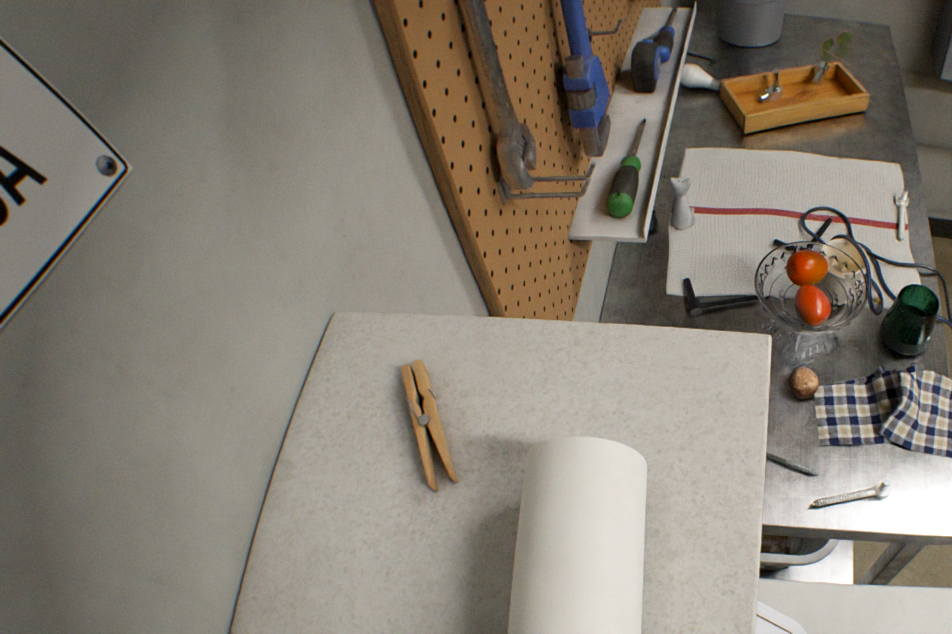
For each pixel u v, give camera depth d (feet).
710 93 4.780
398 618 0.898
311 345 1.120
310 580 0.917
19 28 0.493
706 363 1.112
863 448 3.366
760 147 4.463
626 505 0.847
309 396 1.077
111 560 0.641
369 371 1.102
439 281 1.671
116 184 0.597
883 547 6.144
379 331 1.144
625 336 1.137
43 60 0.515
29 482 0.538
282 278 1.001
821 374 3.574
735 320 3.738
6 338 0.509
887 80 4.939
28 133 0.500
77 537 0.593
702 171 4.320
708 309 3.773
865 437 3.390
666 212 4.142
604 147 2.518
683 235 4.031
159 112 0.651
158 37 0.628
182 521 0.778
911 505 3.218
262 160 0.885
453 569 0.938
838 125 4.610
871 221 4.119
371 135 1.218
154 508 0.719
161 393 0.728
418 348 1.125
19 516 0.530
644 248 3.993
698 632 0.902
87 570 0.606
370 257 1.304
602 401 1.076
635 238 2.608
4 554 0.517
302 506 0.976
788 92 4.746
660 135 2.920
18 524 0.529
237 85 0.782
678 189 3.796
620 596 0.788
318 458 1.019
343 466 1.013
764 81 4.699
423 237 1.545
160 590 0.725
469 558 0.947
